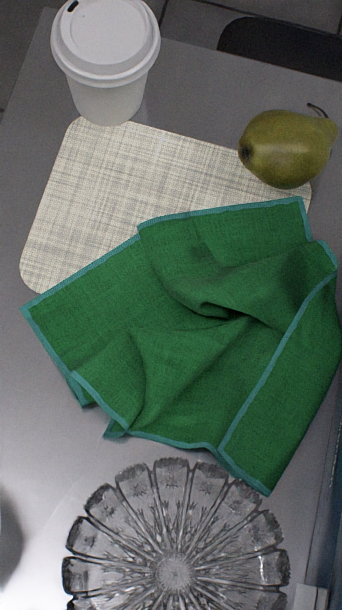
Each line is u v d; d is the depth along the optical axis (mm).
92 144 928
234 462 840
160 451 851
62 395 864
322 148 875
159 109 940
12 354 873
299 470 848
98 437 854
